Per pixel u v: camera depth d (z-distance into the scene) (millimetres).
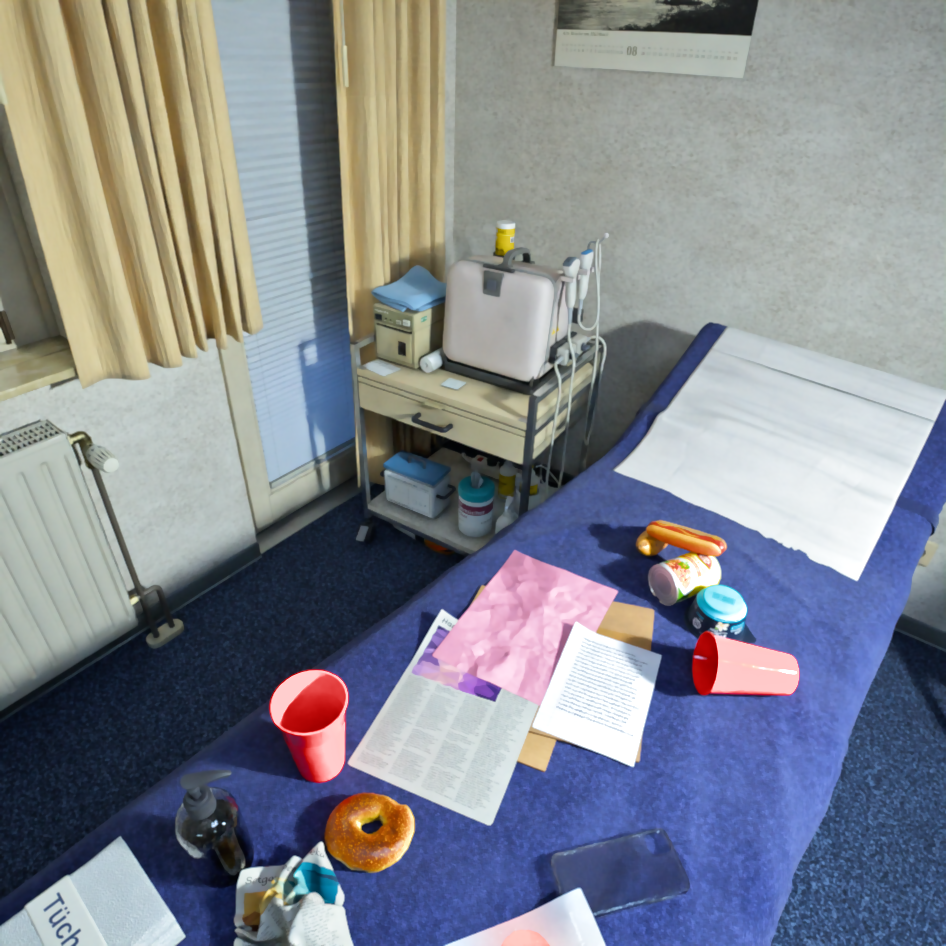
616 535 1266
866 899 1281
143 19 1126
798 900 1281
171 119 1275
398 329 1841
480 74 1988
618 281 2018
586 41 1740
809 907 1269
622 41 1683
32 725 1558
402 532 2262
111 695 1647
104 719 1586
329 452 2355
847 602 1125
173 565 1855
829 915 1255
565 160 1947
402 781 824
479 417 1692
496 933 678
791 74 1493
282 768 831
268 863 729
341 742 791
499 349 1710
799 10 1424
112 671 1712
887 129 1425
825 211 1581
